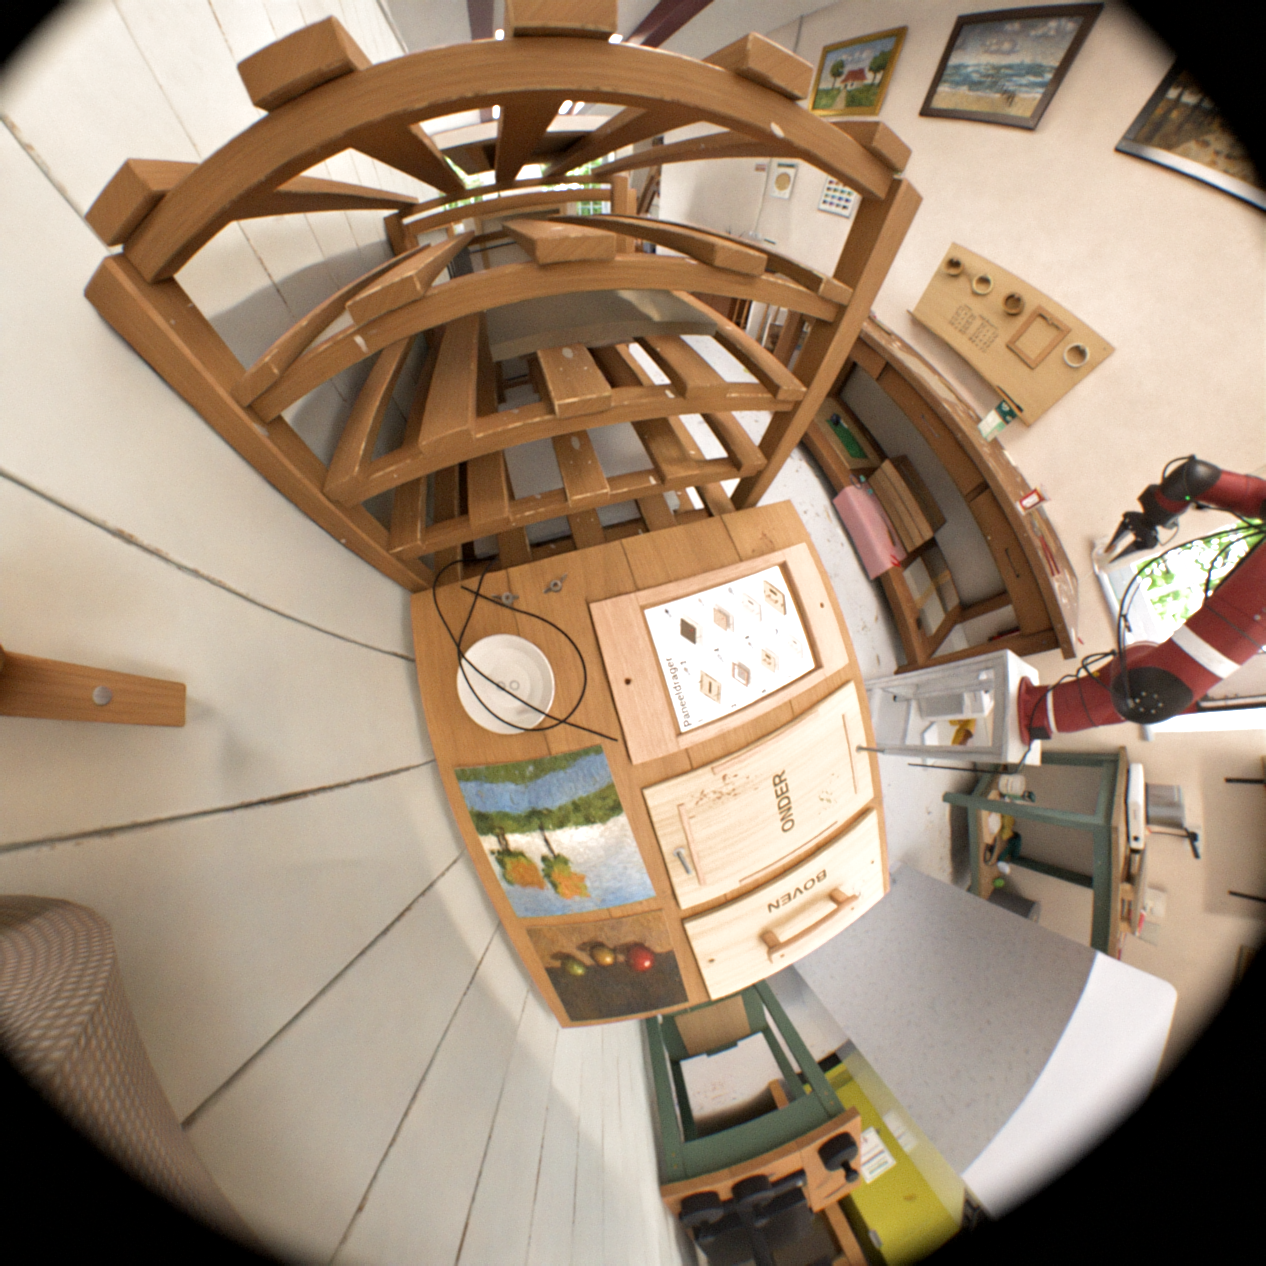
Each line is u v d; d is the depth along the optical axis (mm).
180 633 53
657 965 138
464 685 304
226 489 99
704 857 218
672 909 189
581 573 377
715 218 1499
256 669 107
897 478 947
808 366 214
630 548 390
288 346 90
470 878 215
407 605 388
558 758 286
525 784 272
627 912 191
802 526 400
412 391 508
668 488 363
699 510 479
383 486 224
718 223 1519
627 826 249
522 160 147
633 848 235
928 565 934
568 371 223
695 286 136
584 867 224
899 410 1054
